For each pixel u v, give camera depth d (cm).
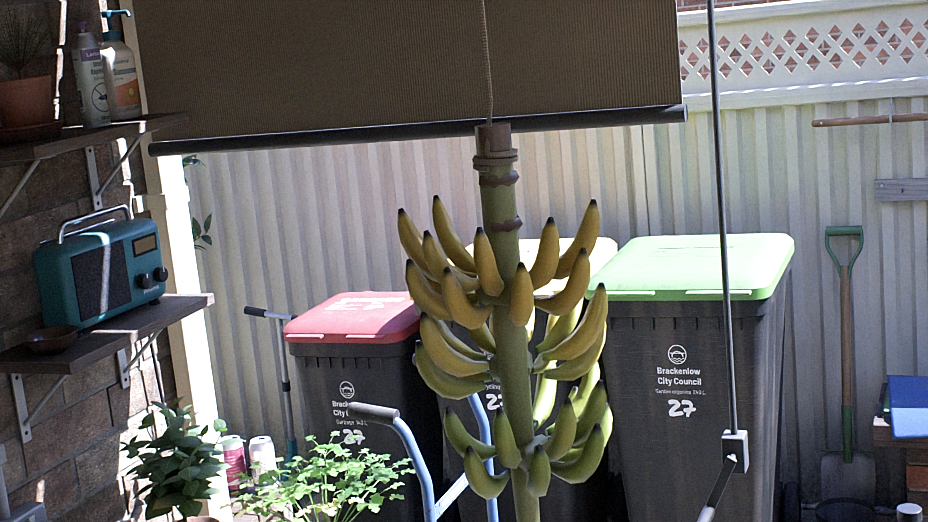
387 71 212.0
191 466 215.2
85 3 227.7
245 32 221.9
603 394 167.4
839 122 409.4
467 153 475.3
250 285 534.0
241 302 535.0
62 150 193.3
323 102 218.5
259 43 221.2
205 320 545.2
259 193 521.6
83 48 207.8
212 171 527.6
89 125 210.3
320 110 219.1
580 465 165.8
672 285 363.3
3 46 208.5
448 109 208.8
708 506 201.4
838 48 412.4
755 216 437.3
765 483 381.1
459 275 162.5
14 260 209.8
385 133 213.4
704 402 371.0
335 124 218.5
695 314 362.7
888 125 410.1
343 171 502.5
